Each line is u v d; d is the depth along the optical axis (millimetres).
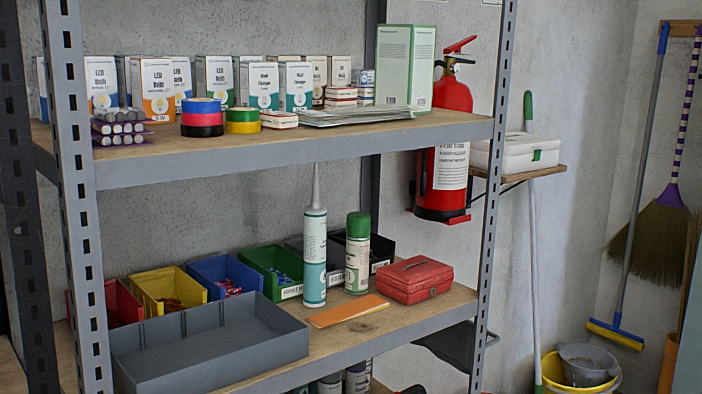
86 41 1153
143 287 1294
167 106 1091
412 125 1156
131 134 877
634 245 2467
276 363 1073
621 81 2419
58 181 786
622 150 2507
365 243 1358
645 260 2440
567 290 2522
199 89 1259
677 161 2287
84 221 790
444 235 1944
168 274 1317
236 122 1007
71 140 758
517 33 1948
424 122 1200
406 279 1327
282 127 1054
